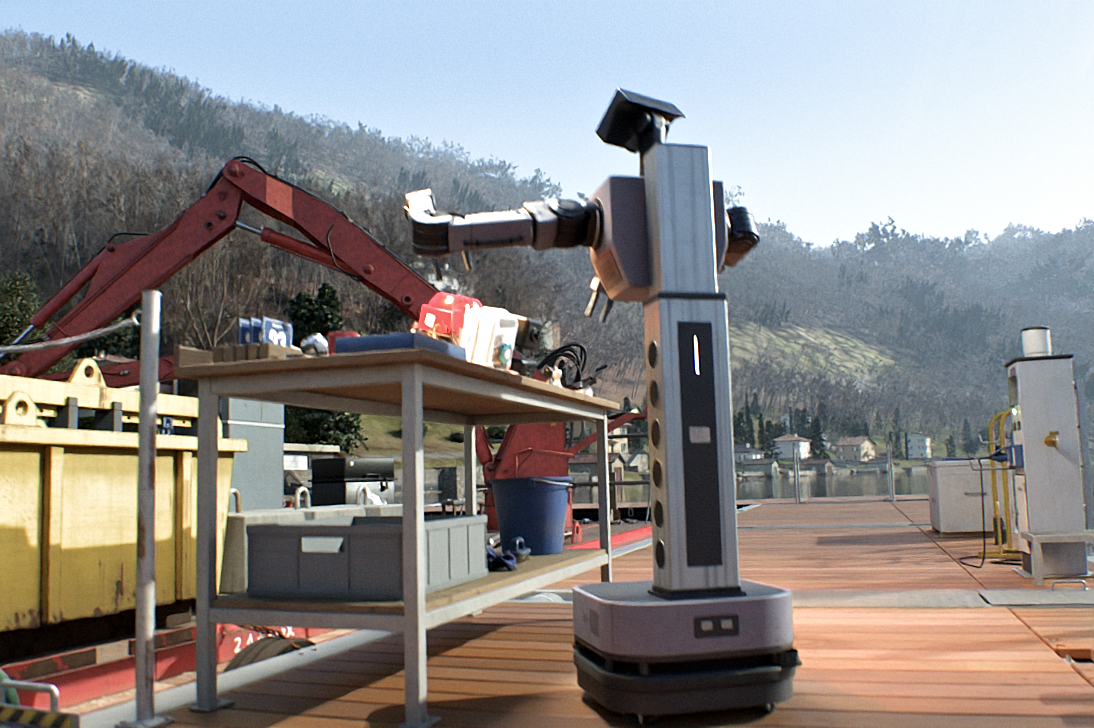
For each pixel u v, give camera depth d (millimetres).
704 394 1999
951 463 6664
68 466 2835
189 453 3337
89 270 8788
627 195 2150
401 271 9467
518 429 9505
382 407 2978
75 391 4594
